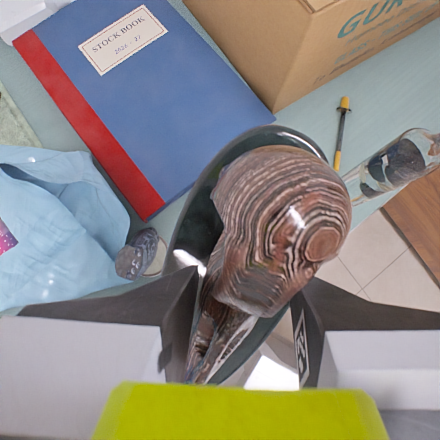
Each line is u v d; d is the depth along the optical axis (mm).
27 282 379
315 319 79
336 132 464
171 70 444
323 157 128
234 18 385
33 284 381
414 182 946
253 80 444
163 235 431
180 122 432
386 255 1228
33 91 457
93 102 432
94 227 428
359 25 345
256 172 87
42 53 441
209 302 114
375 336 67
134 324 76
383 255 1227
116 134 426
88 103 431
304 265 88
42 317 77
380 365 59
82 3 457
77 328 70
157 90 438
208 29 469
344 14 299
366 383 59
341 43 364
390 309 82
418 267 1225
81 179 358
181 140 428
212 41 480
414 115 474
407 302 1202
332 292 97
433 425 58
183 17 485
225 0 377
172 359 83
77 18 453
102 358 62
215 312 111
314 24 284
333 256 93
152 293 96
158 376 70
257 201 85
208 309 114
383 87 479
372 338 66
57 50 443
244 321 108
